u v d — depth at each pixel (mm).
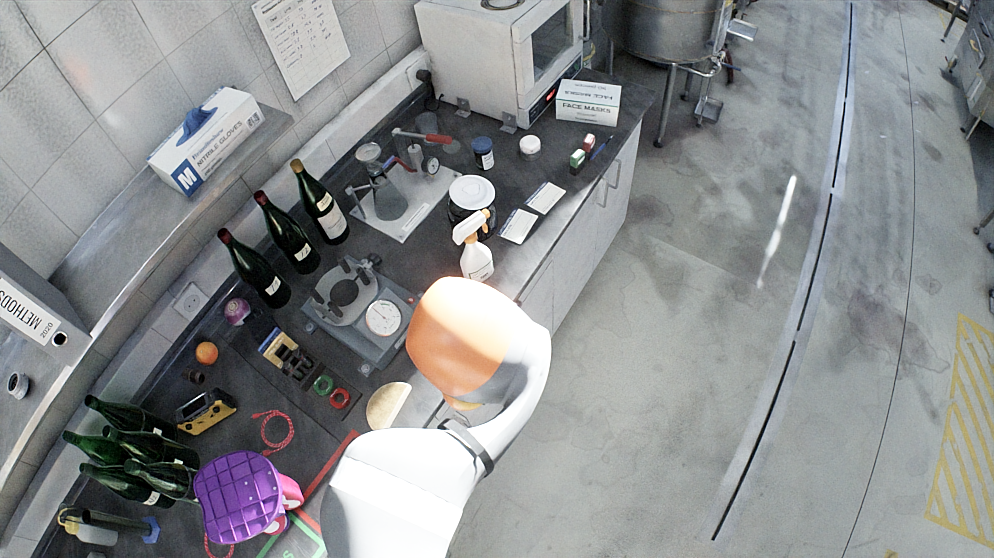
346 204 1464
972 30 2446
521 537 1680
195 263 1110
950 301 1926
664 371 1984
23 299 543
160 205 857
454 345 482
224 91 919
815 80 2954
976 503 1346
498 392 514
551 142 1517
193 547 925
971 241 2096
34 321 572
